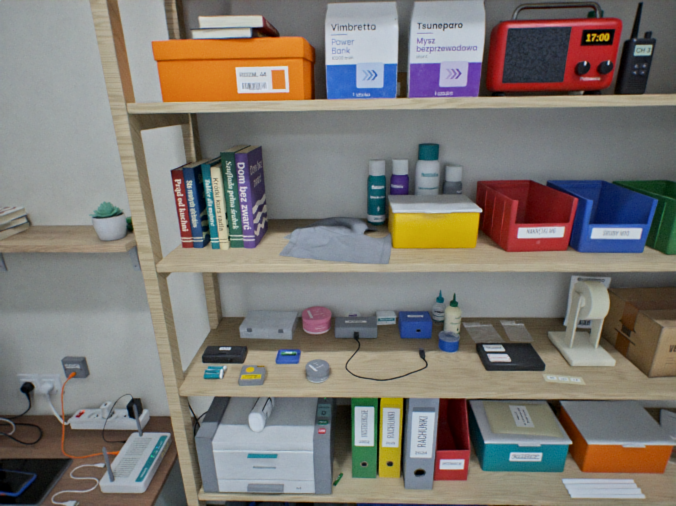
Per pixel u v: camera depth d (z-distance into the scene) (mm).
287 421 1175
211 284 1307
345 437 1359
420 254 962
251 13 1080
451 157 1192
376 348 1204
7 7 1097
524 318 1353
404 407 1176
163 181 1246
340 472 1232
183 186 976
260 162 1078
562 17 1063
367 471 1202
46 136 1210
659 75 1102
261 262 930
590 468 1211
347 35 898
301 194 1242
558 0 1050
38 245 1124
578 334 1218
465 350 1188
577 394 1014
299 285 1346
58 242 1141
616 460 1197
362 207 1250
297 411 1212
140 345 1450
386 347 1208
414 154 1192
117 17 784
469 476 1213
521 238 950
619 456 1192
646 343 1063
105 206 1128
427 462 1140
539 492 1160
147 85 1154
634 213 979
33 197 1275
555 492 1160
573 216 937
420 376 1080
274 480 1145
